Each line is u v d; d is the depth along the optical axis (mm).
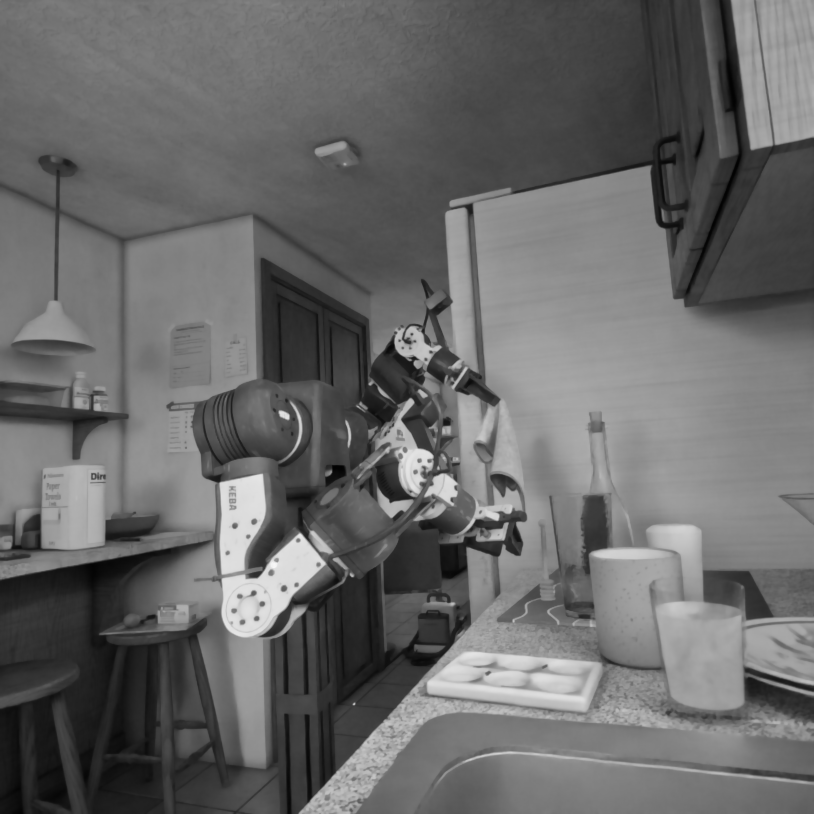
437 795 344
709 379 1102
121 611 2491
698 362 1111
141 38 1487
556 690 473
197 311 2558
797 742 364
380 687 3049
